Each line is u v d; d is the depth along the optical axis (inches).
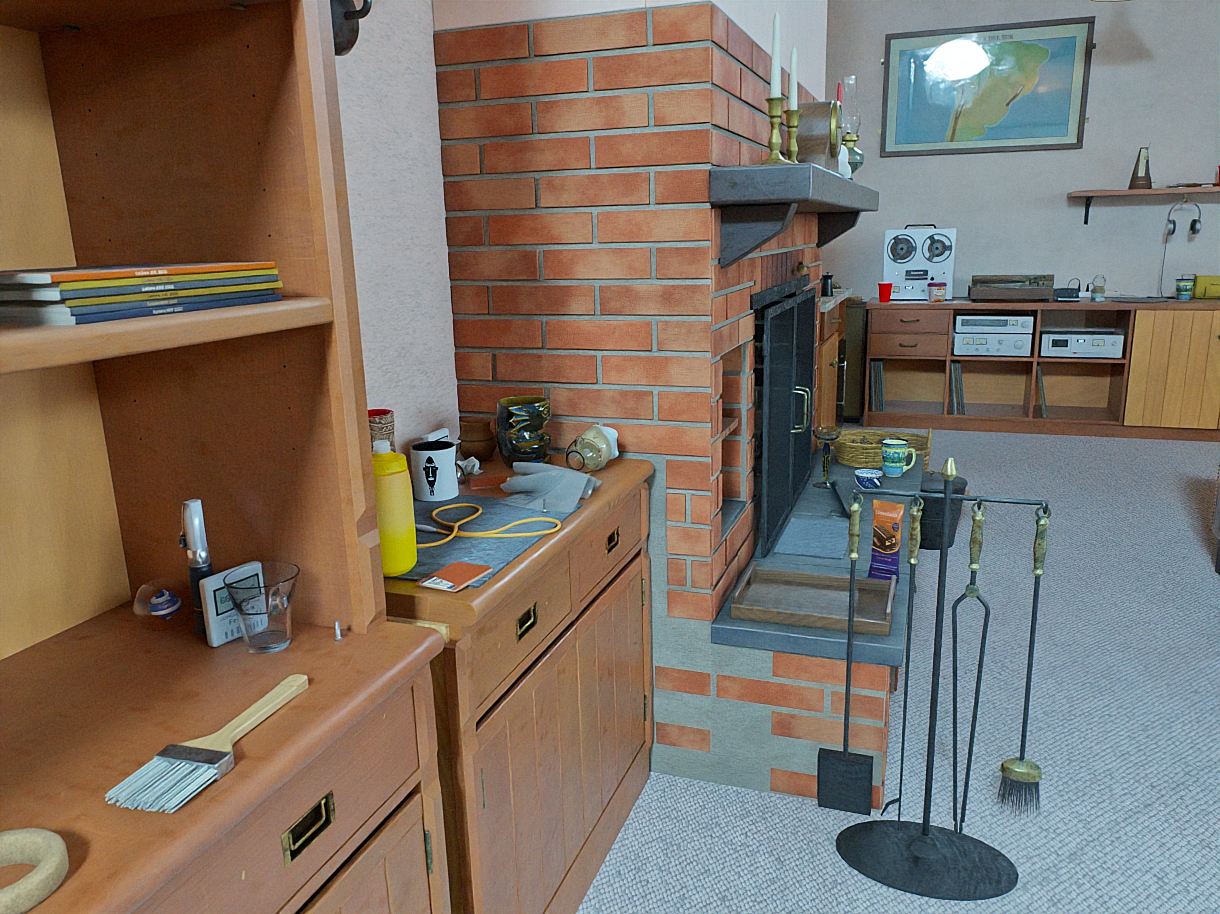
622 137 71.64
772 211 71.77
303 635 44.39
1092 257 219.71
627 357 75.94
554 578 60.16
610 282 75.07
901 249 219.54
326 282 40.28
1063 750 86.78
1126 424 206.99
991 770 83.92
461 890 52.41
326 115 38.77
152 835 29.70
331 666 41.10
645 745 82.38
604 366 76.81
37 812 31.06
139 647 43.55
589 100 71.90
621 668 74.63
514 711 55.48
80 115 42.90
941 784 82.03
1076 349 208.02
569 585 62.75
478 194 76.93
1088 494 167.14
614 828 75.21
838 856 73.02
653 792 81.96
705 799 80.76
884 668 75.07
